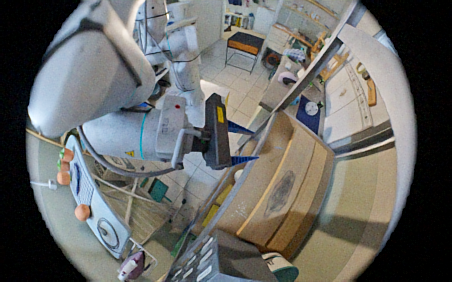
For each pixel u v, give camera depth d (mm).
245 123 1425
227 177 701
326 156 357
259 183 321
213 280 88
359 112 233
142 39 213
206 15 1212
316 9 490
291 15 870
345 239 103
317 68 192
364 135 206
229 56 1849
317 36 869
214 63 1755
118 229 271
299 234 260
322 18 563
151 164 1206
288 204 284
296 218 268
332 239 150
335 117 405
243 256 169
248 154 751
